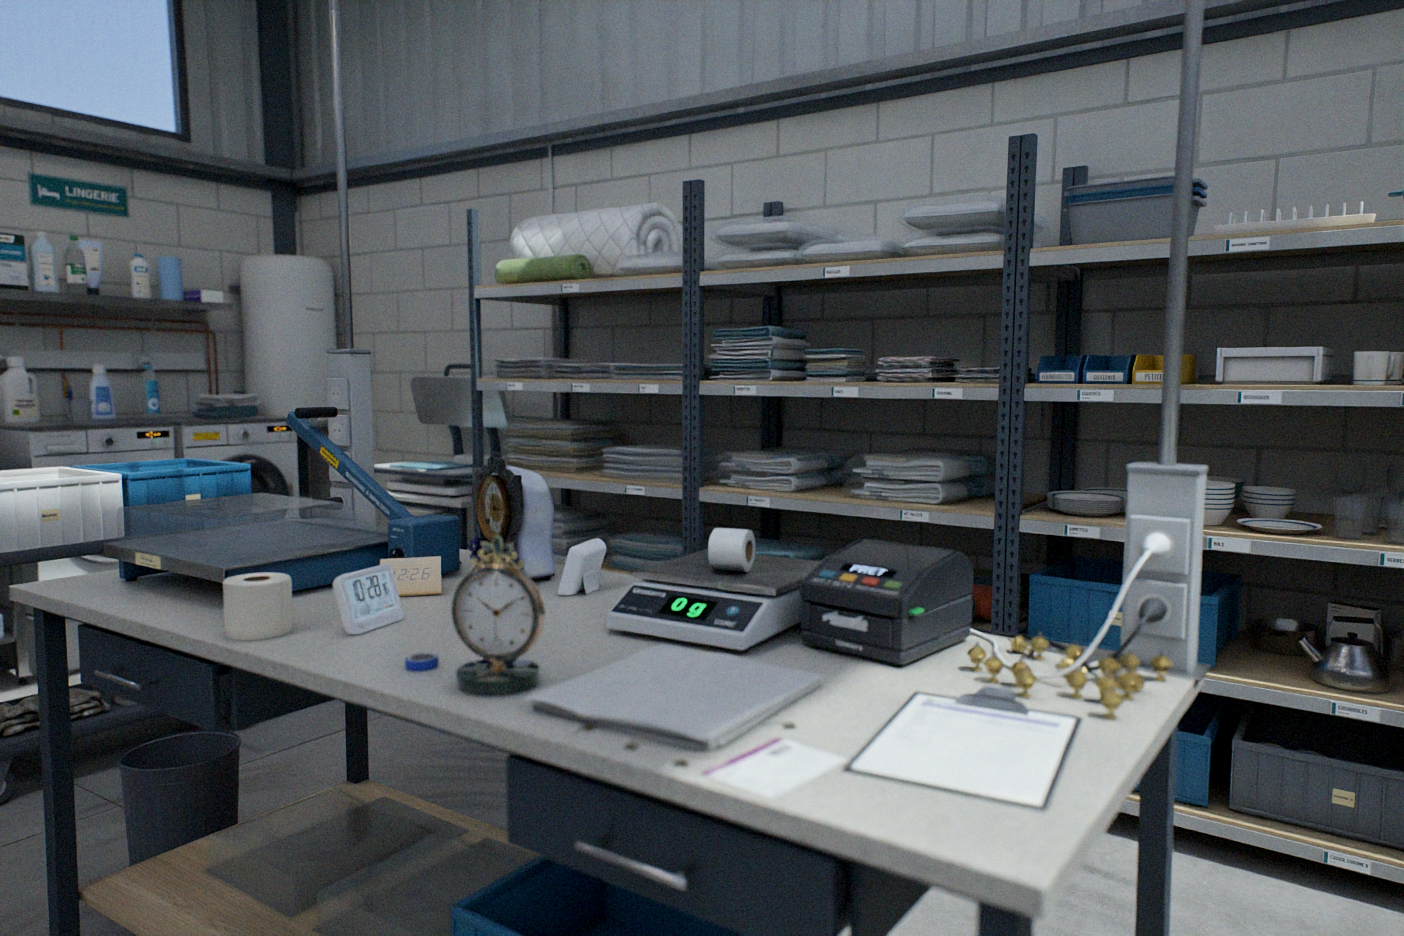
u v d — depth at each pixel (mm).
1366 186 3001
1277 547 2659
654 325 4568
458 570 2323
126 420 4910
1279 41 3097
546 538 2212
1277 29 3094
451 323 5354
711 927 1956
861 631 1601
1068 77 3451
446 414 5109
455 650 1661
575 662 1593
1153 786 1590
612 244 4120
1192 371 2959
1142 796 1601
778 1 4123
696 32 4365
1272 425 3184
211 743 2810
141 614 1909
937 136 3731
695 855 1179
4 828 3021
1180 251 1521
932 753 1209
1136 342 3391
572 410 4901
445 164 5269
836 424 4068
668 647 1601
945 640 1656
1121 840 2938
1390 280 2985
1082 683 1417
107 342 5205
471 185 5178
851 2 3939
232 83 5711
